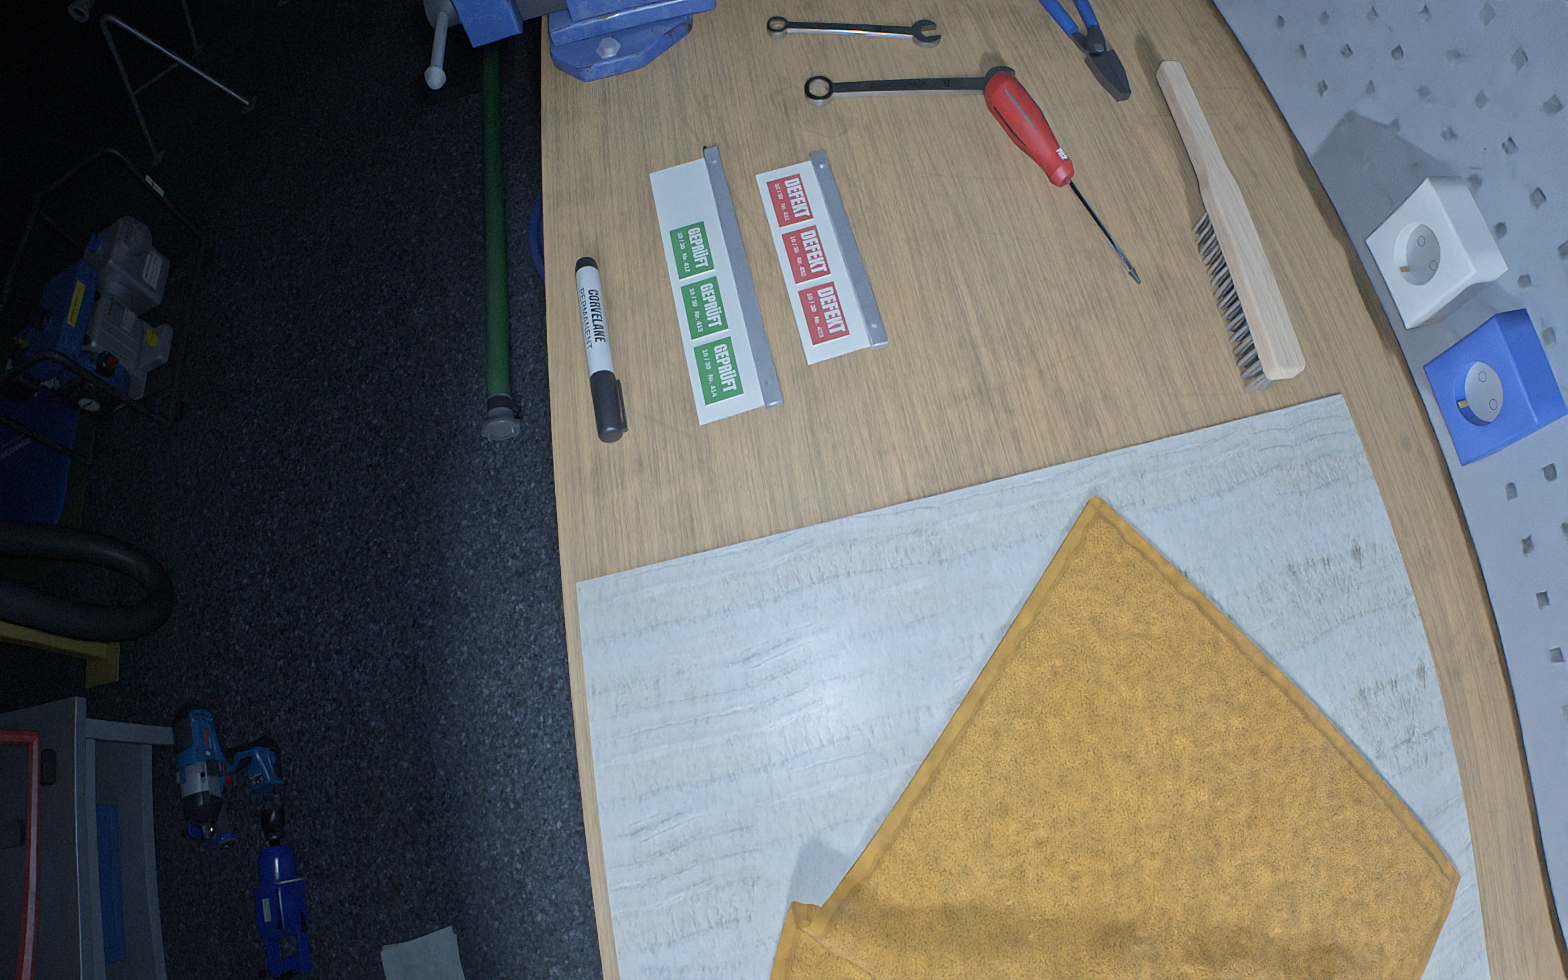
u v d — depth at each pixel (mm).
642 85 521
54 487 1365
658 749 369
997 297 454
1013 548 400
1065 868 342
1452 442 385
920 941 325
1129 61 527
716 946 338
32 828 703
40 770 745
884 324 449
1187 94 461
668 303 457
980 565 397
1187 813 348
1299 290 456
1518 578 335
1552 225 266
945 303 453
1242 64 531
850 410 430
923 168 489
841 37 534
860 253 466
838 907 330
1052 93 513
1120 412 427
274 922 1021
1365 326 447
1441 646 374
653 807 360
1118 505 407
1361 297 455
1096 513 401
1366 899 326
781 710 375
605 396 416
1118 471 413
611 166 496
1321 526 400
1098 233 470
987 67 522
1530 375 286
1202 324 447
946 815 352
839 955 323
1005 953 318
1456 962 309
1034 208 477
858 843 353
